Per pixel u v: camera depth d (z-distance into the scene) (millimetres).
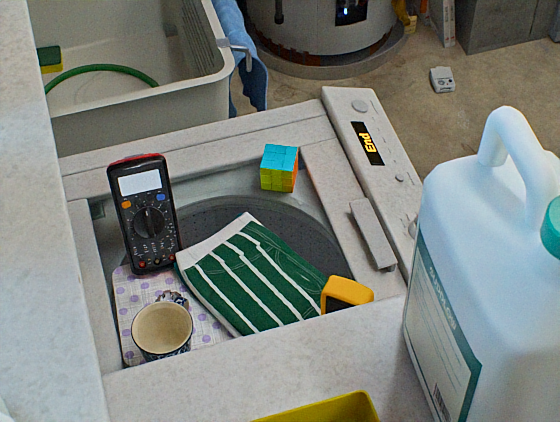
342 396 816
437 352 784
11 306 610
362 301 1287
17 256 635
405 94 3034
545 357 647
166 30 2402
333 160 1629
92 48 2388
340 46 3019
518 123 681
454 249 696
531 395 689
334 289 1298
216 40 1915
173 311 1361
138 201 1443
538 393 689
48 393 569
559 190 709
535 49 3156
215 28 1943
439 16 3130
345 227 1536
